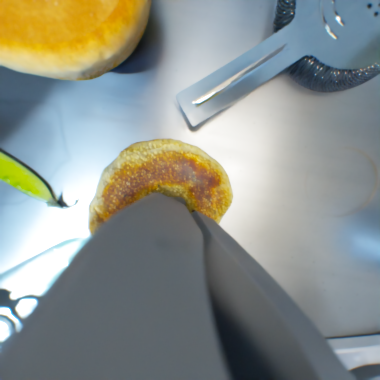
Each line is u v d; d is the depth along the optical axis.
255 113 0.131
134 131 0.130
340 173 0.138
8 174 0.127
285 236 0.142
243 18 0.124
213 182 0.112
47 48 0.074
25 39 0.073
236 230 0.140
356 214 0.142
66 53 0.076
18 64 0.077
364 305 0.150
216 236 0.060
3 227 0.135
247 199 0.138
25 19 0.073
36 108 0.126
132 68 0.125
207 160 0.111
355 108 0.132
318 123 0.133
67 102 0.126
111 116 0.128
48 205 0.130
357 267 0.147
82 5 0.076
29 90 0.125
